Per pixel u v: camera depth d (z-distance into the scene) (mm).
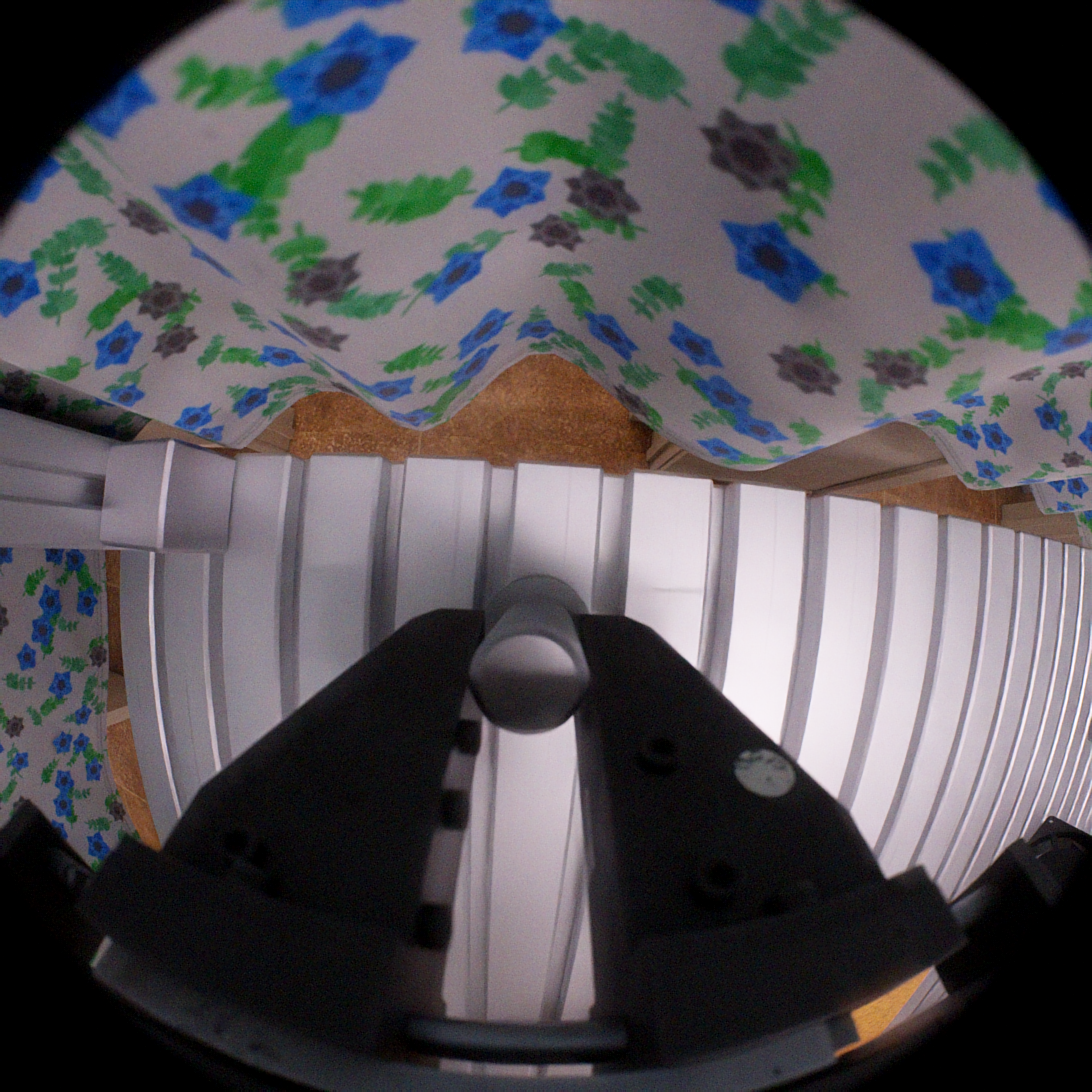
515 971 131
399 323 76
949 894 125
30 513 70
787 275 51
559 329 117
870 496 956
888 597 134
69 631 113
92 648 127
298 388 129
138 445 102
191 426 107
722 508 145
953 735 128
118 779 996
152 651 138
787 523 132
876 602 141
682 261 63
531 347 130
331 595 135
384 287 64
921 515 131
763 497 133
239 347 93
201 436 118
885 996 119
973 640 129
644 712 66
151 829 990
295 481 143
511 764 133
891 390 57
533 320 112
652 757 53
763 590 132
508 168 54
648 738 57
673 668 77
